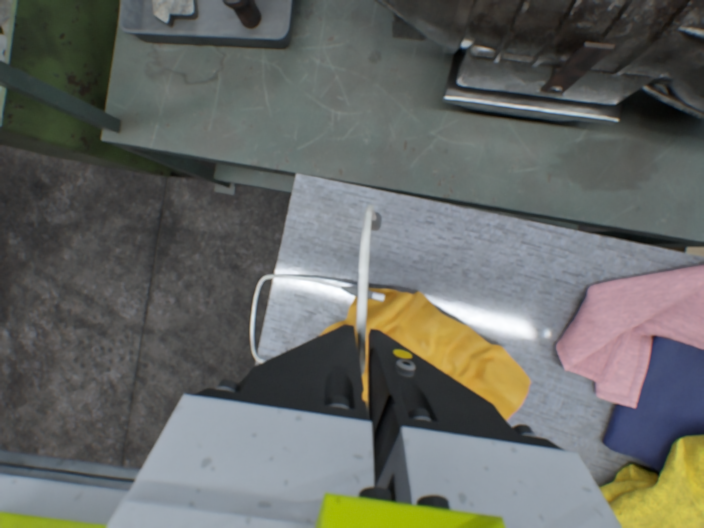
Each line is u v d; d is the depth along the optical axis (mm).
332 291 370
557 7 347
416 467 65
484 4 366
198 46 664
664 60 376
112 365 1297
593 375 332
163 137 680
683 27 337
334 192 366
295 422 69
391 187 624
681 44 353
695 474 304
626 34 356
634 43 363
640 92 564
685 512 294
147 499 53
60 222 1306
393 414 81
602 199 578
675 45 355
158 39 653
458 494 62
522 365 346
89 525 55
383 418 93
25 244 1330
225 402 70
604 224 579
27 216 1324
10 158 1325
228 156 663
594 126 575
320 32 631
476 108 576
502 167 597
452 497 61
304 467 61
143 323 1274
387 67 617
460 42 424
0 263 1348
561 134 583
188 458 59
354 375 94
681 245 626
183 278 1246
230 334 1229
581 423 341
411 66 612
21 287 1339
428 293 356
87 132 799
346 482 60
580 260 336
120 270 1279
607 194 576
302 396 79
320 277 371
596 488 68
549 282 340
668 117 560
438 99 607
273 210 1192
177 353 1259
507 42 389
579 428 341
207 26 657
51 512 57
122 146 724
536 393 345
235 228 1212
